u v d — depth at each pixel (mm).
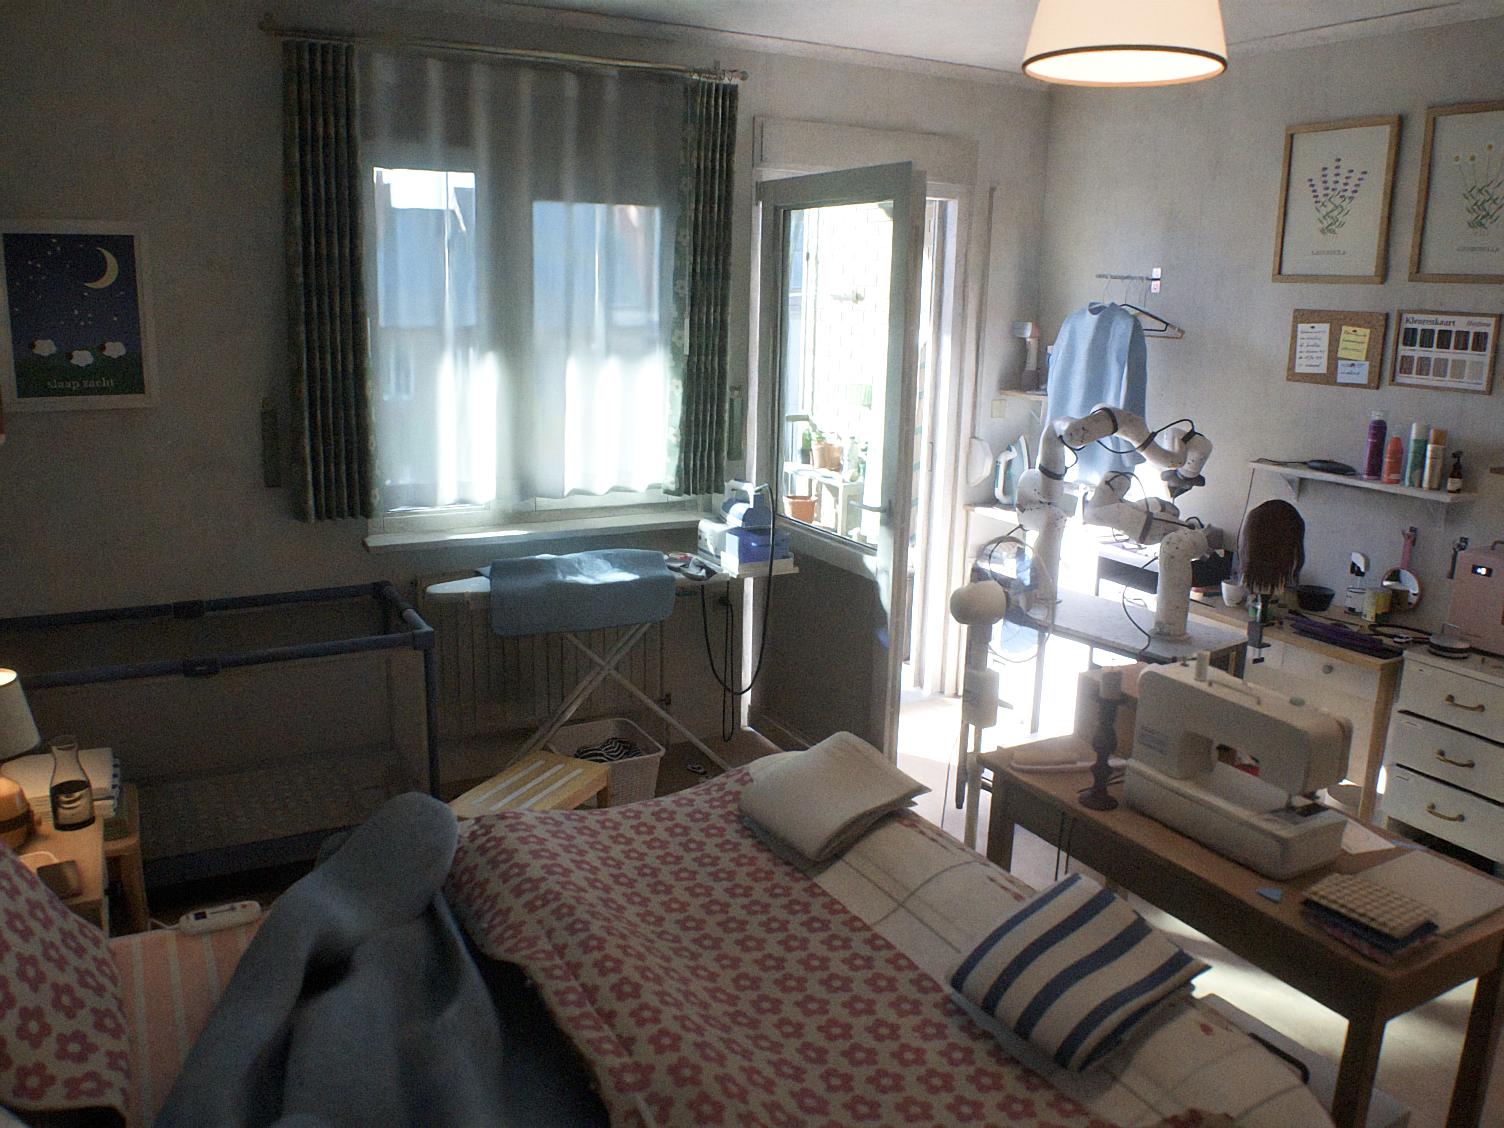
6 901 1649
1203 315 4181
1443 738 3085
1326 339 3735
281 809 3413
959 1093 1689
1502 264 3214
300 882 2040
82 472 3369
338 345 3477
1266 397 3976
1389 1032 2763
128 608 3467
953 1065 1752
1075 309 4746
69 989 1648
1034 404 5014
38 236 3182
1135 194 4407
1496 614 3081
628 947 1882
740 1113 1517
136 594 3508
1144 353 4123
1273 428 3962
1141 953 1826
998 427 4975
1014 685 4857
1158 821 2227
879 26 3867
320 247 3392
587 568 3771
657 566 3844
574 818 2487
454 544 3823
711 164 3920
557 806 3093
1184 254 4229
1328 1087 2093
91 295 3277
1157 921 3279
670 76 3973
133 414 3404
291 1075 1607
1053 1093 1687
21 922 1648
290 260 3389
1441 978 1863
